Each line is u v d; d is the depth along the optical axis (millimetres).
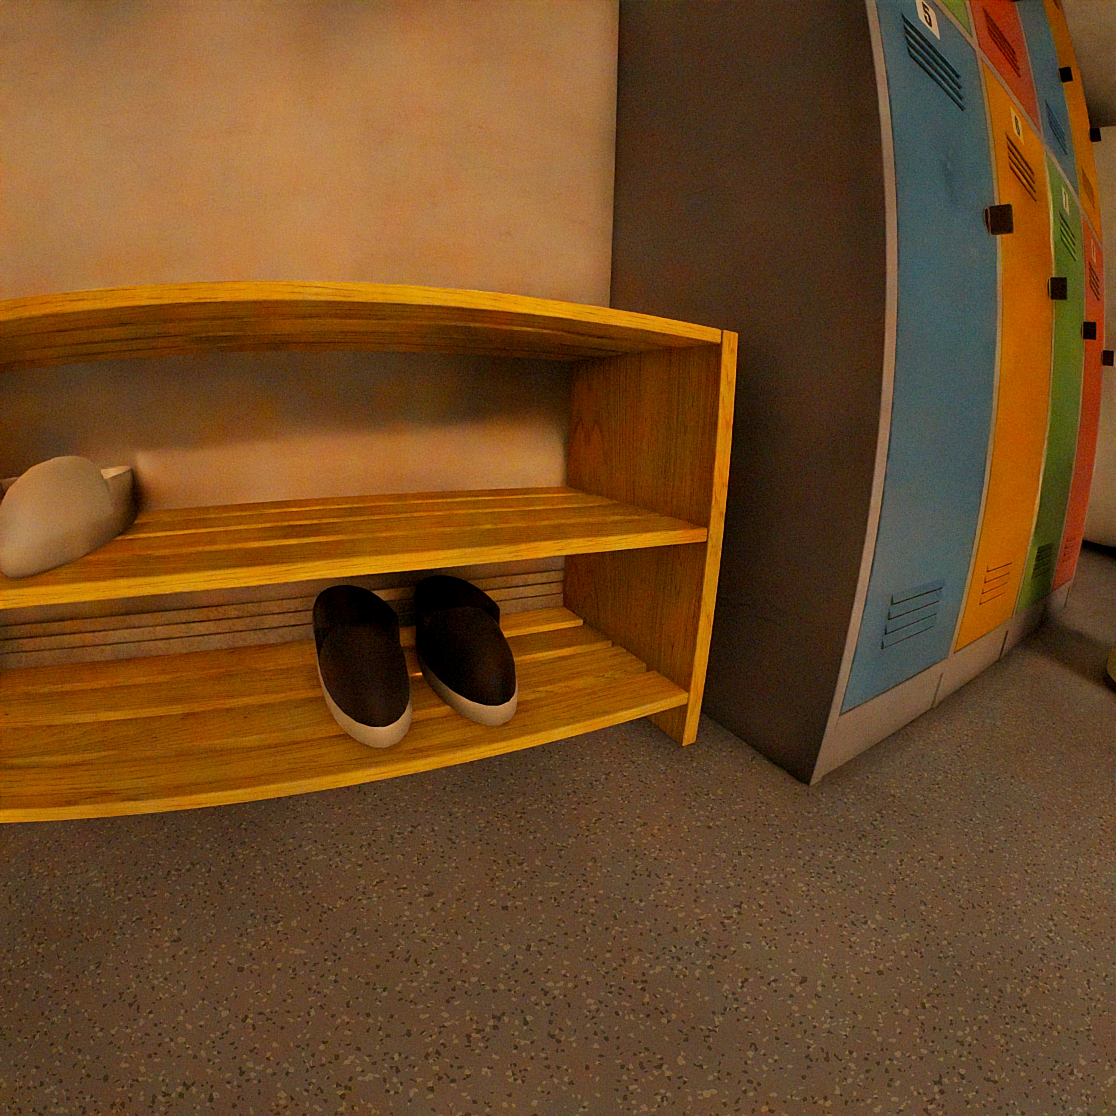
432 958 299
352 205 550
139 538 384
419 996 268
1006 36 447
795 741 511
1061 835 362
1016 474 615
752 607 558
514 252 663
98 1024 178
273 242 519
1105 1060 146
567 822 450
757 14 406
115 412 478
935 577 525
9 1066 118
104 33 317
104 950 231
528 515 534
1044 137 546
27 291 383
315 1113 176
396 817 438
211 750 403
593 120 657
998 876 336
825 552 468
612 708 521
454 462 700
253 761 387
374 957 292
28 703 386
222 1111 159
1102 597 1123
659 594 591
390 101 527
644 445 591
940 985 251
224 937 278
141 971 228
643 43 581
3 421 405
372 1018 246
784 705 523
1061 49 604
